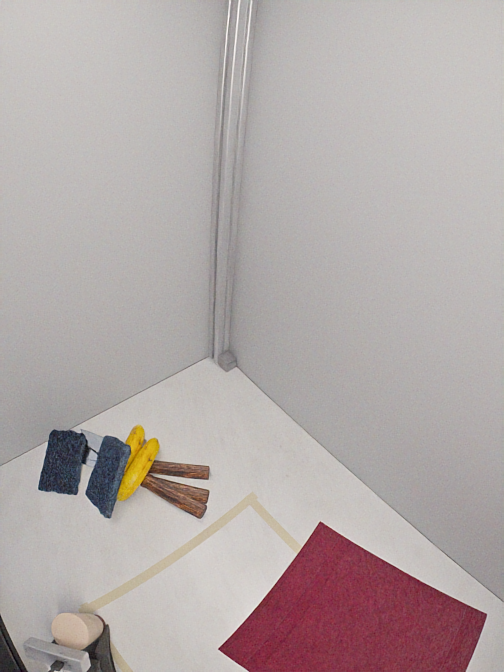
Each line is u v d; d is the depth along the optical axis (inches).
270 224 17.78
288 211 16.13
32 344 15.35
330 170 12.63
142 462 17.58
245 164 16.94
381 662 8.79
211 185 18.28
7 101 6.81
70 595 11.47
